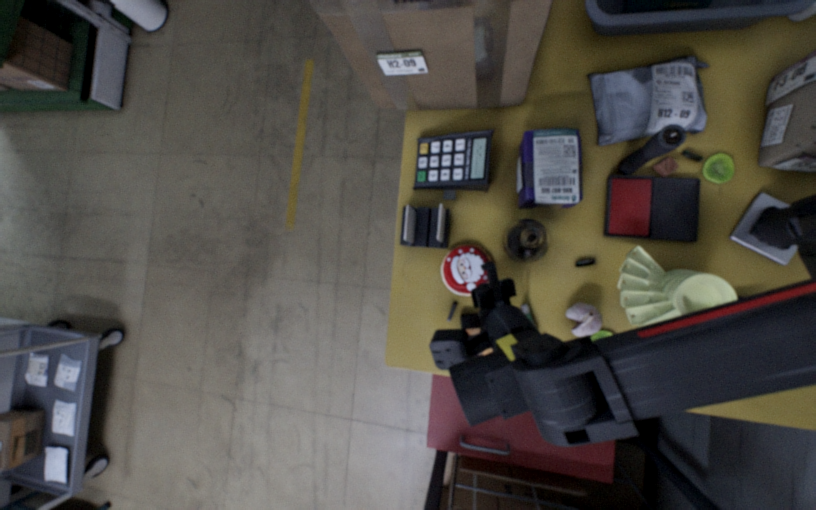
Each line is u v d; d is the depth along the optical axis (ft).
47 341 5.074
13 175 6.082
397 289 2.066
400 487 4.403
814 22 1.711
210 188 5.235
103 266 5.565
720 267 1.734
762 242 1.678
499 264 1.954
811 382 0.629
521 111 1.977
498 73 1.627
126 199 5.547
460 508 3.018
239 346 4.984
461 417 2.587
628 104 1.751
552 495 3.288
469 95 1.852
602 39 1.909
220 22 5.369
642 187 1.785
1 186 6.126
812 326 0.625
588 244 1.865
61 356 4.997
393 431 4.461
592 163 1.884
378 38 1.421
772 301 0.695
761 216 1.673
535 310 1.901
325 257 4.790
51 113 5.981
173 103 5.465
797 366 0.634
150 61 5.605
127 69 5.693
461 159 1.893
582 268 1.864
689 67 1.725
